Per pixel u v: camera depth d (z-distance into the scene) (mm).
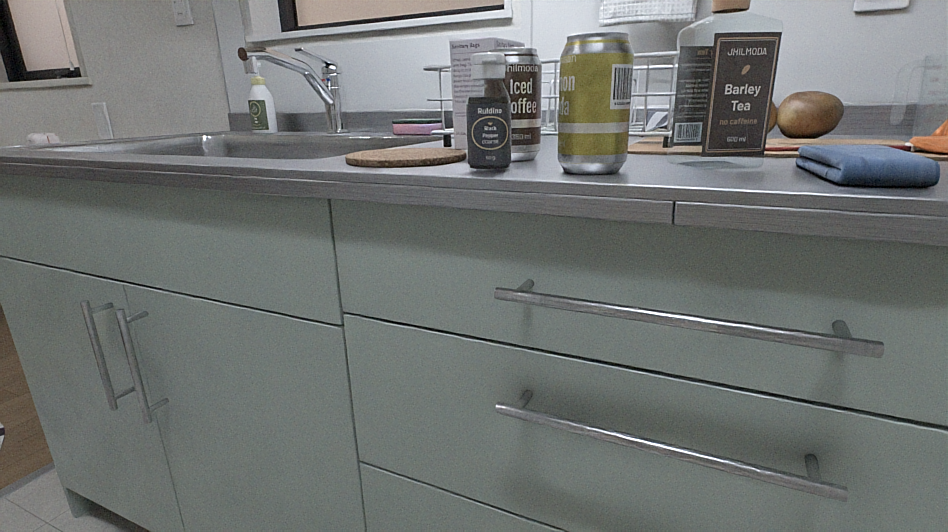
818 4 839
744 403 451
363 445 688
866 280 385
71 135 1858
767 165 517
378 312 608
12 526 1196
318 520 783
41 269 934
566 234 478
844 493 395
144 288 807
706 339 450
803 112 742
